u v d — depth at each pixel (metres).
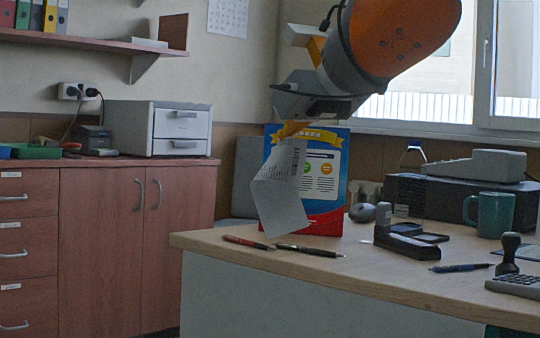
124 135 2.701
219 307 1.118
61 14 2.411
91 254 2.419
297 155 0.995
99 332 2.472
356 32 0.791
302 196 1.270
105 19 2.855
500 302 0.815
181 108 2.722
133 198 2.551
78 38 2.475
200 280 1.148
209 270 1.132
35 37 2.348
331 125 3.442
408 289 0.878
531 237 1.376
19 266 2.184
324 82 0.879
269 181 0.990
